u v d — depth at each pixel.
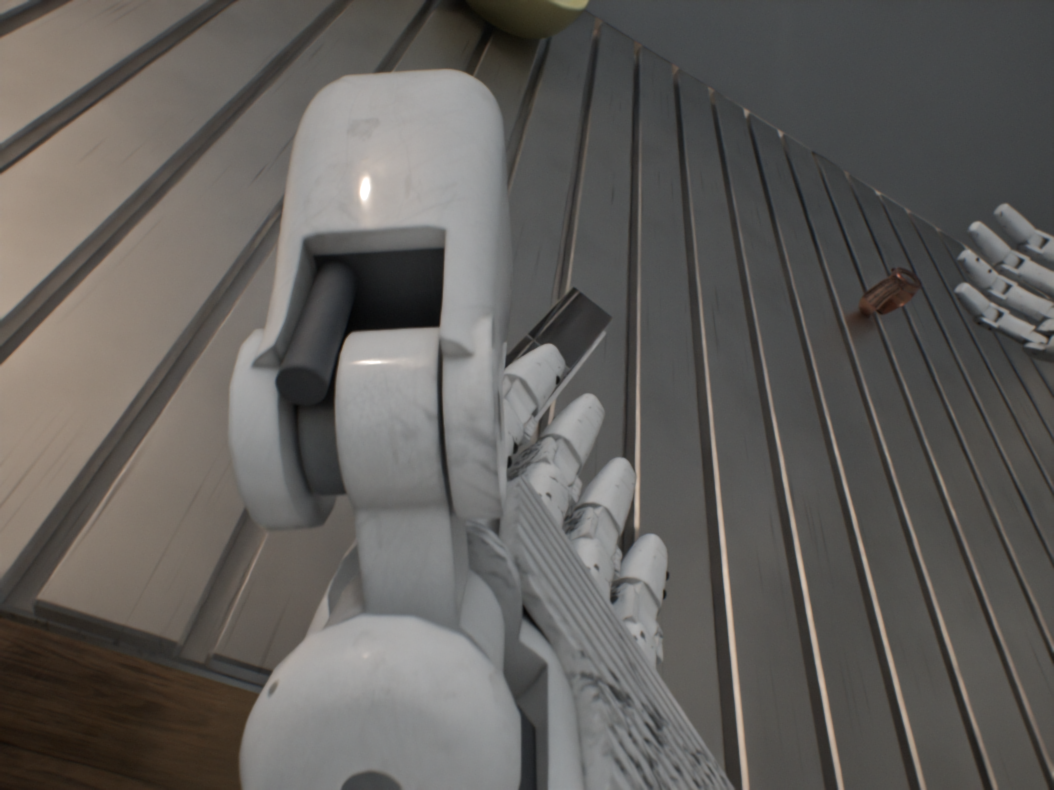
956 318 0.726
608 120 0.614
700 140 0.692
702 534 0.347
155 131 0.340
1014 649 0.412
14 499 0.213
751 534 0.364
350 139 0.056
